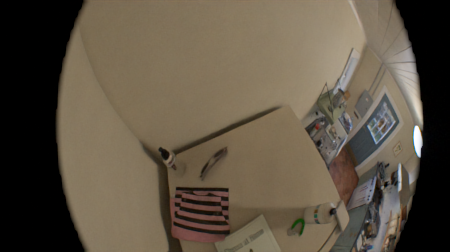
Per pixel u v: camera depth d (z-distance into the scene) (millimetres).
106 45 80
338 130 1706
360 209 858
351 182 1705
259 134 515
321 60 534
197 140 520
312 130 1401
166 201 403
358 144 1745
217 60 311
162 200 373
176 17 175
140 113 272
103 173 100
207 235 287
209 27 233
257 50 344
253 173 423
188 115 396
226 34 267
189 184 389
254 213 344
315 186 376
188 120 411
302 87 644
